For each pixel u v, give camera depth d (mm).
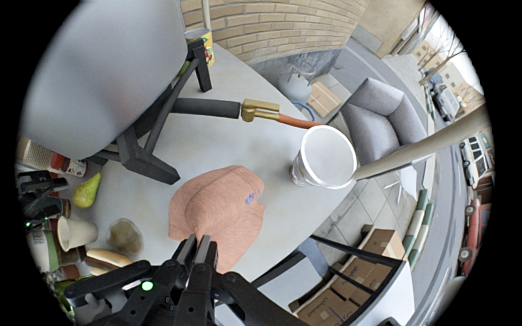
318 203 238
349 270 763
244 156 252
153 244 188
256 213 202
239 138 261
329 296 659
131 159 106
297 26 679
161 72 107
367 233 969
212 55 300
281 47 829
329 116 1400
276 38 723
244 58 765
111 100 73
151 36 70
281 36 722
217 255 96
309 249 783
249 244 199
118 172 216
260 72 983
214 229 123
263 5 442
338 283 723
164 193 218
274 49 818
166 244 192
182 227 150
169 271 56
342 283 695
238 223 164
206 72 241
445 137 54
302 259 673
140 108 108
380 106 798
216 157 246
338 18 695
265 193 236
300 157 181
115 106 81
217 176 164
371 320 130
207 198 127
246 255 202
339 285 698
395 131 863
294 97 936
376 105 804
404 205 1174
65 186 95
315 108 1374
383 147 776
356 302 471
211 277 61
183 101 186
